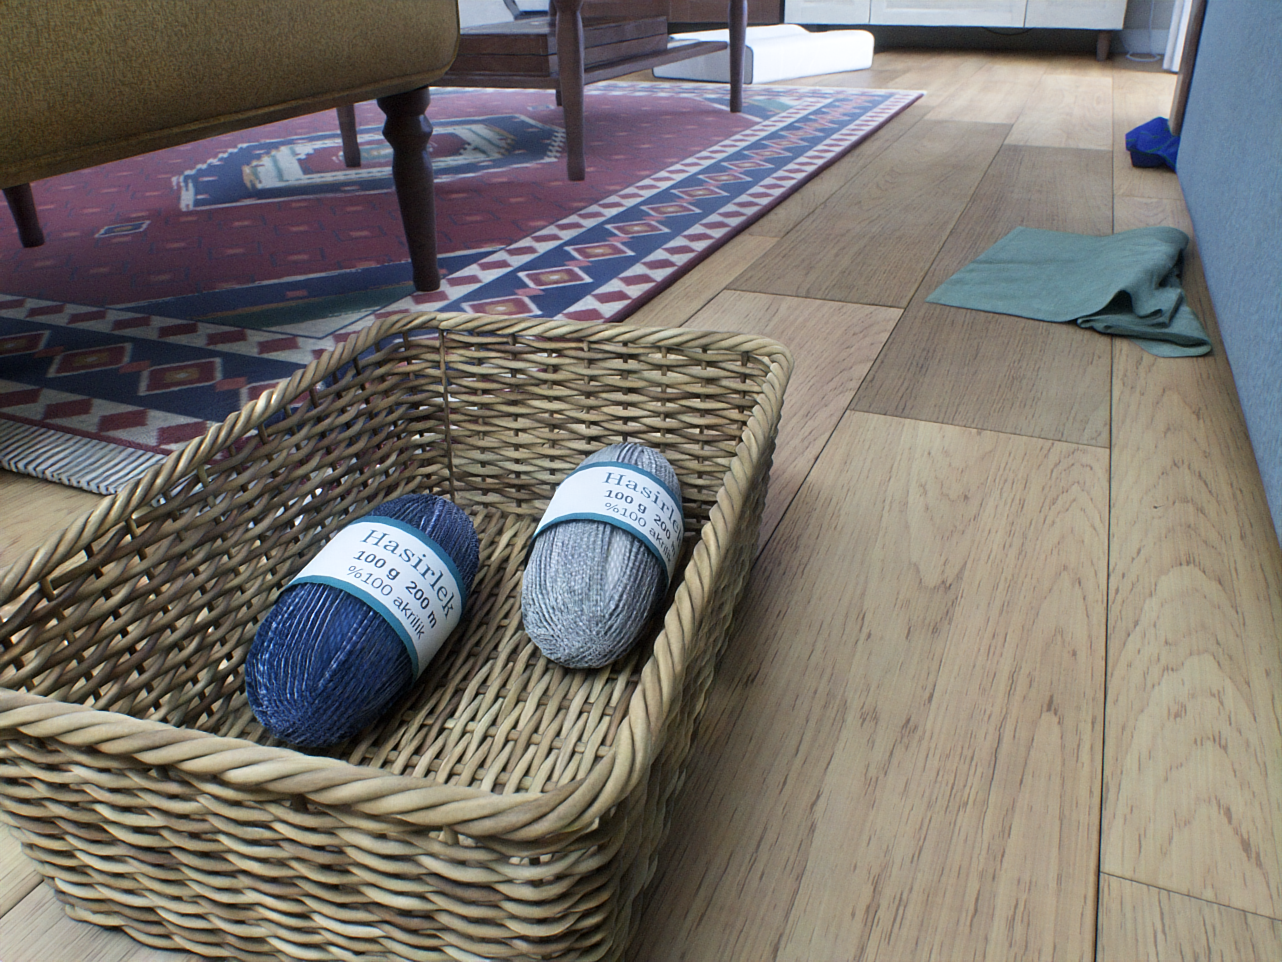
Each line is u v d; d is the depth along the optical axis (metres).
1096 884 0.368
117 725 0.268
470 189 1.476
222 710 0.442
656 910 0.363
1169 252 0.984
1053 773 0.419
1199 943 0.343
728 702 0.465
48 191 1.573
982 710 0.455
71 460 0.708
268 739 0.442
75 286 1.079
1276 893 0.360
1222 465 0.664
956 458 0.681
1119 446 0.693
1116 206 1.346
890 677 0.478
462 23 4.079
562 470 0.596
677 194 1.412
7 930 0.358
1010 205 1.354
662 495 0.504
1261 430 0.515
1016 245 1.155
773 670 0.485
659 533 0.485
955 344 0.877
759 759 0.431
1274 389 0.500
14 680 0.340
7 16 0.518
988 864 0.378
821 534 0.597
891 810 0.403
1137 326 0.880
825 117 2.054
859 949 0.347
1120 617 0.516
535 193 1.439
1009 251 1.133
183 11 0.613
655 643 0.300
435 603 0.450
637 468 0.509
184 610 0.423
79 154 0.589
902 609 0.527
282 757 0.258
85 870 0.339
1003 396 0.774
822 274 1.075
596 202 1.376
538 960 0.280
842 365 0.840
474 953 0.292
